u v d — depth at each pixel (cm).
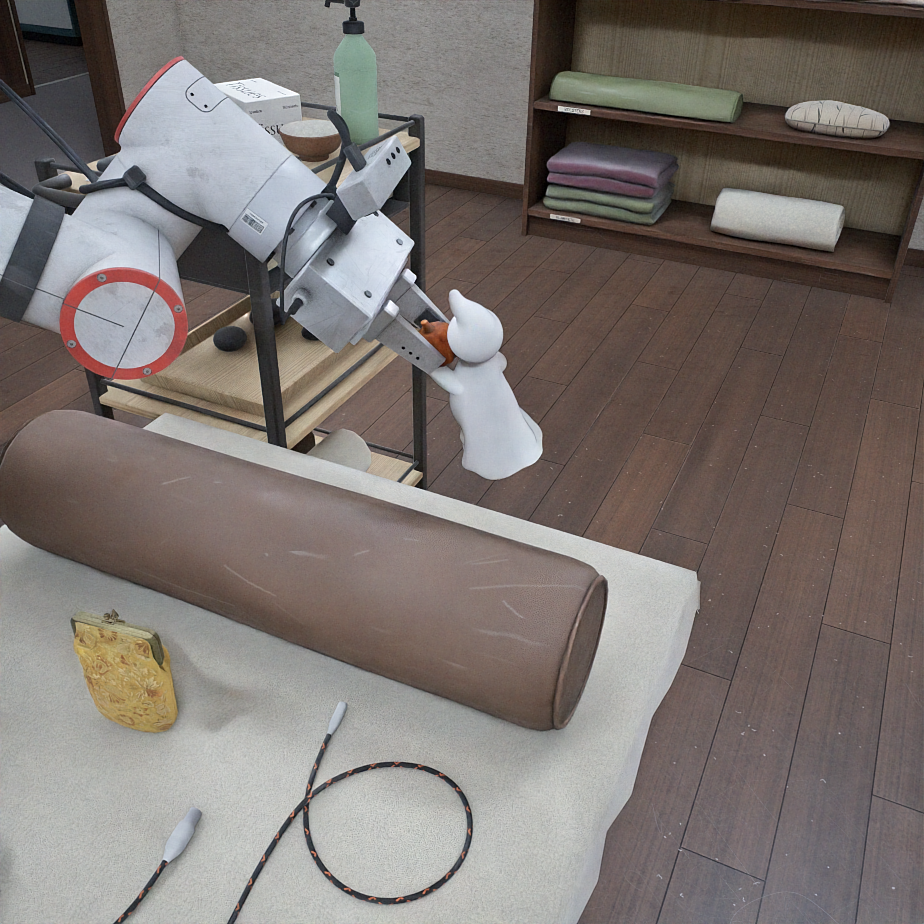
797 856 131.5
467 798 73.5
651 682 84.1
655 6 304.5
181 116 65.4
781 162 312.1
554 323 271.6
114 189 67.3
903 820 136.6
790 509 198.9
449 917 65.5
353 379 147.7
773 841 133.4
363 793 73.8
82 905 65.7
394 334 72.9
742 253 300.4
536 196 328.0
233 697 81.5
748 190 300.5
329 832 71.0
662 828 134.9
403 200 150.4
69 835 70.2
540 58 298.5
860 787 141.2
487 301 283.5
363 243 72.7
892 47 281.7
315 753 76.7
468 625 73.6
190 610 90.7
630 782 79.7
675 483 206.1
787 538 190.7
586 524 193.5
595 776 75.6
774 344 262.7
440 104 356.1
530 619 72.4
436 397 235.5
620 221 314.4
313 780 74.2
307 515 80.9
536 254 315.2
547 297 286.5
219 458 88.3
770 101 304.0
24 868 68.0
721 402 235.6
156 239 65.7
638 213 311.2
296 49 370.9
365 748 77.4
